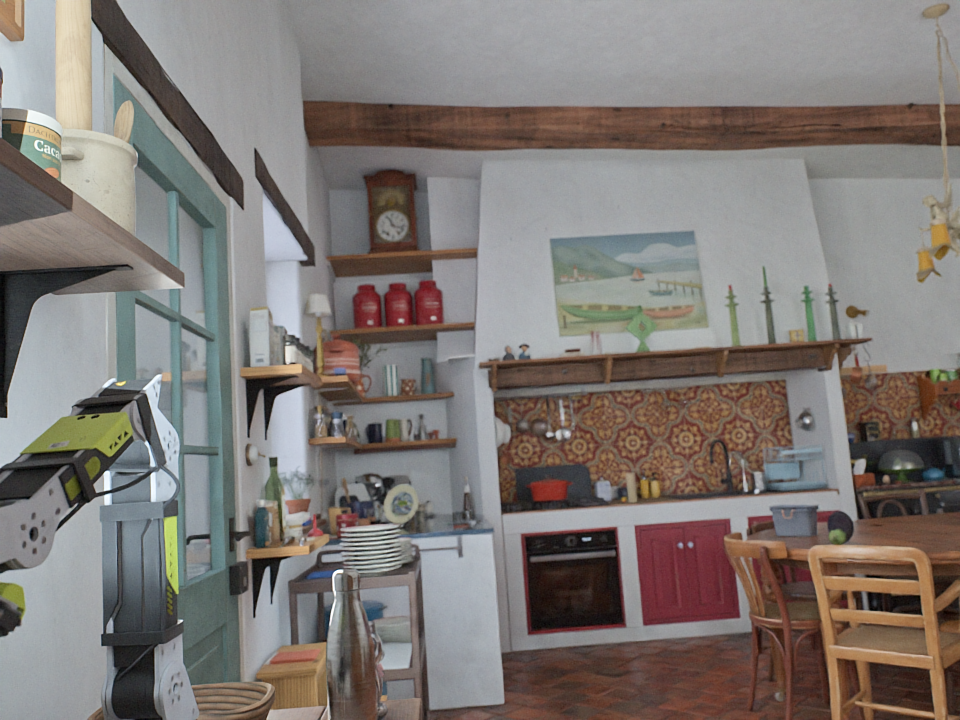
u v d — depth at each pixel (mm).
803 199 5649
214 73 2471
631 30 3993
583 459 5780
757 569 5145
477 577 3995
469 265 5937
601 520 5133
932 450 5789
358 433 5442
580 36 4041
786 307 5428
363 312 5676
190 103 2196
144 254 1171
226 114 2589
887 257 6088
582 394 5763
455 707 3913
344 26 3973
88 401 827
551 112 4821
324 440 4103
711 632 5074
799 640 3272
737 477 5813
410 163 5753
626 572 5099
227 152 2571
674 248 5478
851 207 6126
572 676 4350
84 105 1198
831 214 6112
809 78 4526
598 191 5611
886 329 6015
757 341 5356
